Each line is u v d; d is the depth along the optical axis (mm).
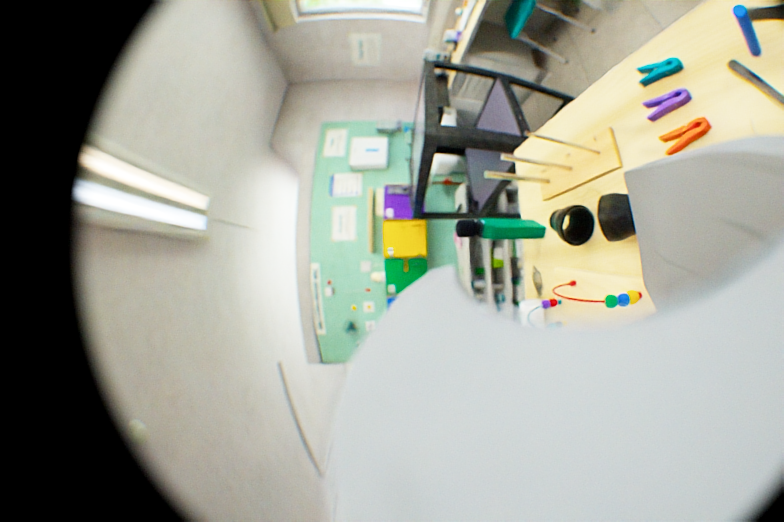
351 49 1419
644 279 89
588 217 444
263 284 1521
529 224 607
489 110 1097
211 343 762
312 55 1341
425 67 807
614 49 865
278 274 1820
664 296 67
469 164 1457
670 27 177
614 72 321
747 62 93
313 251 1630
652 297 82
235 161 1072
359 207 1780
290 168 2042
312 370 2260
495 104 1021
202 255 795
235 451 585
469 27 1012
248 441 748
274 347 1529
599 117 388
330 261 1673
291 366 1761
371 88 1880
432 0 1075
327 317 1626
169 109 376
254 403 997
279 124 1562
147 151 316
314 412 1955
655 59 230
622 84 313
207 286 820
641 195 65
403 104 1981
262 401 1103
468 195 2078
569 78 1279
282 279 1898
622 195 310
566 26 1150
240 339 1070
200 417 463
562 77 1344
